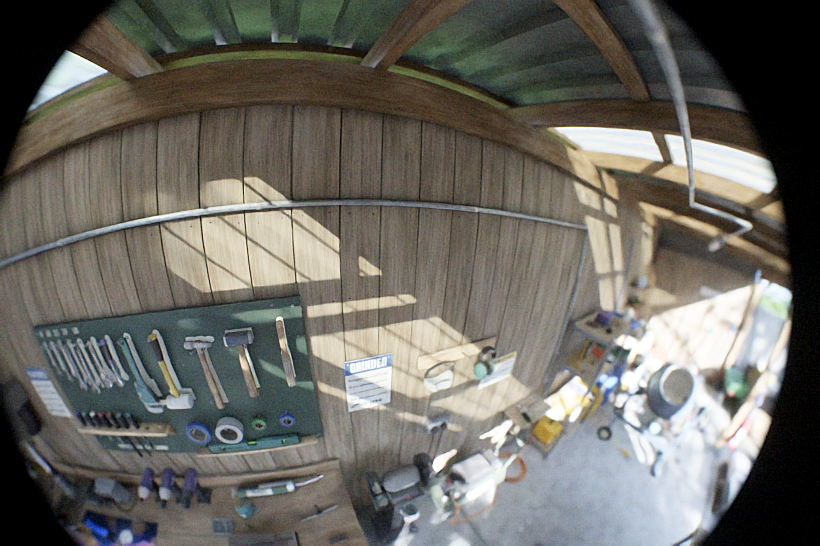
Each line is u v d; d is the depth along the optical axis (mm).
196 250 587
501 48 484
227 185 567
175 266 570
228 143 524
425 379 1066
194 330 633
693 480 749
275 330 751
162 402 636
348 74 538
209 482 829
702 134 225
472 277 1041
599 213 1412
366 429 1118
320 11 369
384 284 879
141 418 604
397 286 903
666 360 2856
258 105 512
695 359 2240
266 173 602
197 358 662
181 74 345
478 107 726
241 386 760
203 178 529
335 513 857
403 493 1014
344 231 759
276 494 905
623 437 1742
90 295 435
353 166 696
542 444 1902
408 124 706
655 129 374
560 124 718
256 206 605
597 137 949
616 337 1381
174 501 661
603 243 1579
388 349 987
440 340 1090
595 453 1686
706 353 2013
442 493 1336
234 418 771
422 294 960
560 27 287
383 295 892
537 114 801
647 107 363
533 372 1669
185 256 576
